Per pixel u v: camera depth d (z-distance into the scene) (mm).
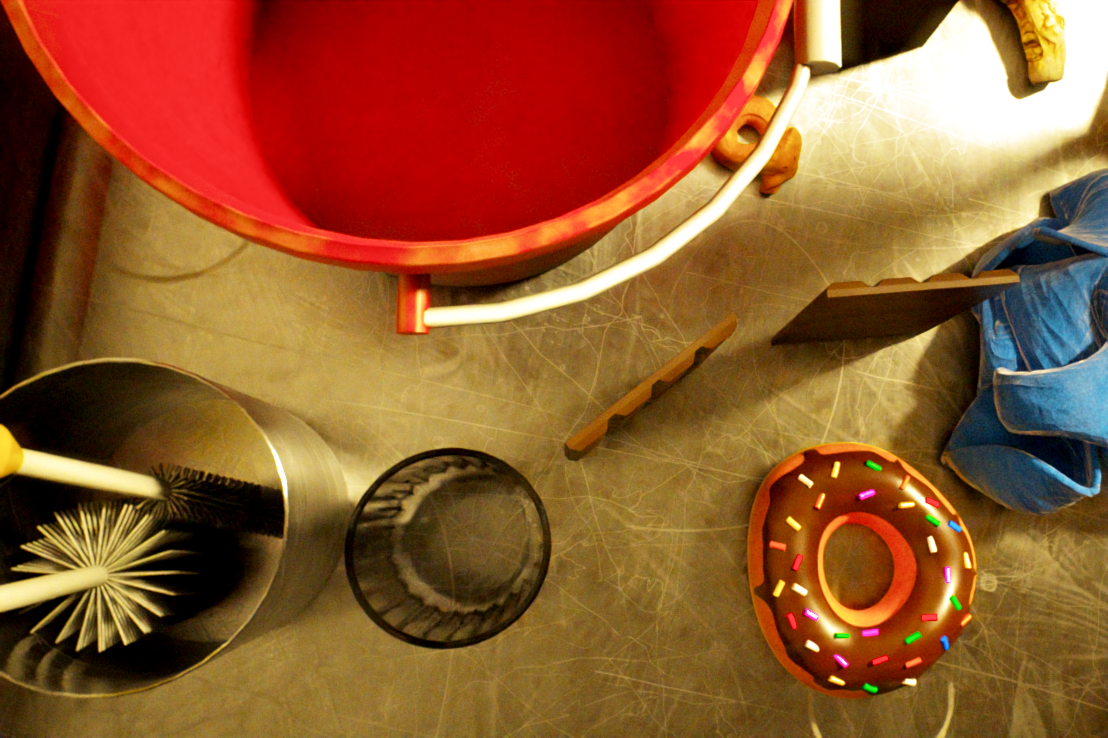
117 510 449
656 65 546
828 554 533
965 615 506
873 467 505
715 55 444
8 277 470
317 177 511
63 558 399
